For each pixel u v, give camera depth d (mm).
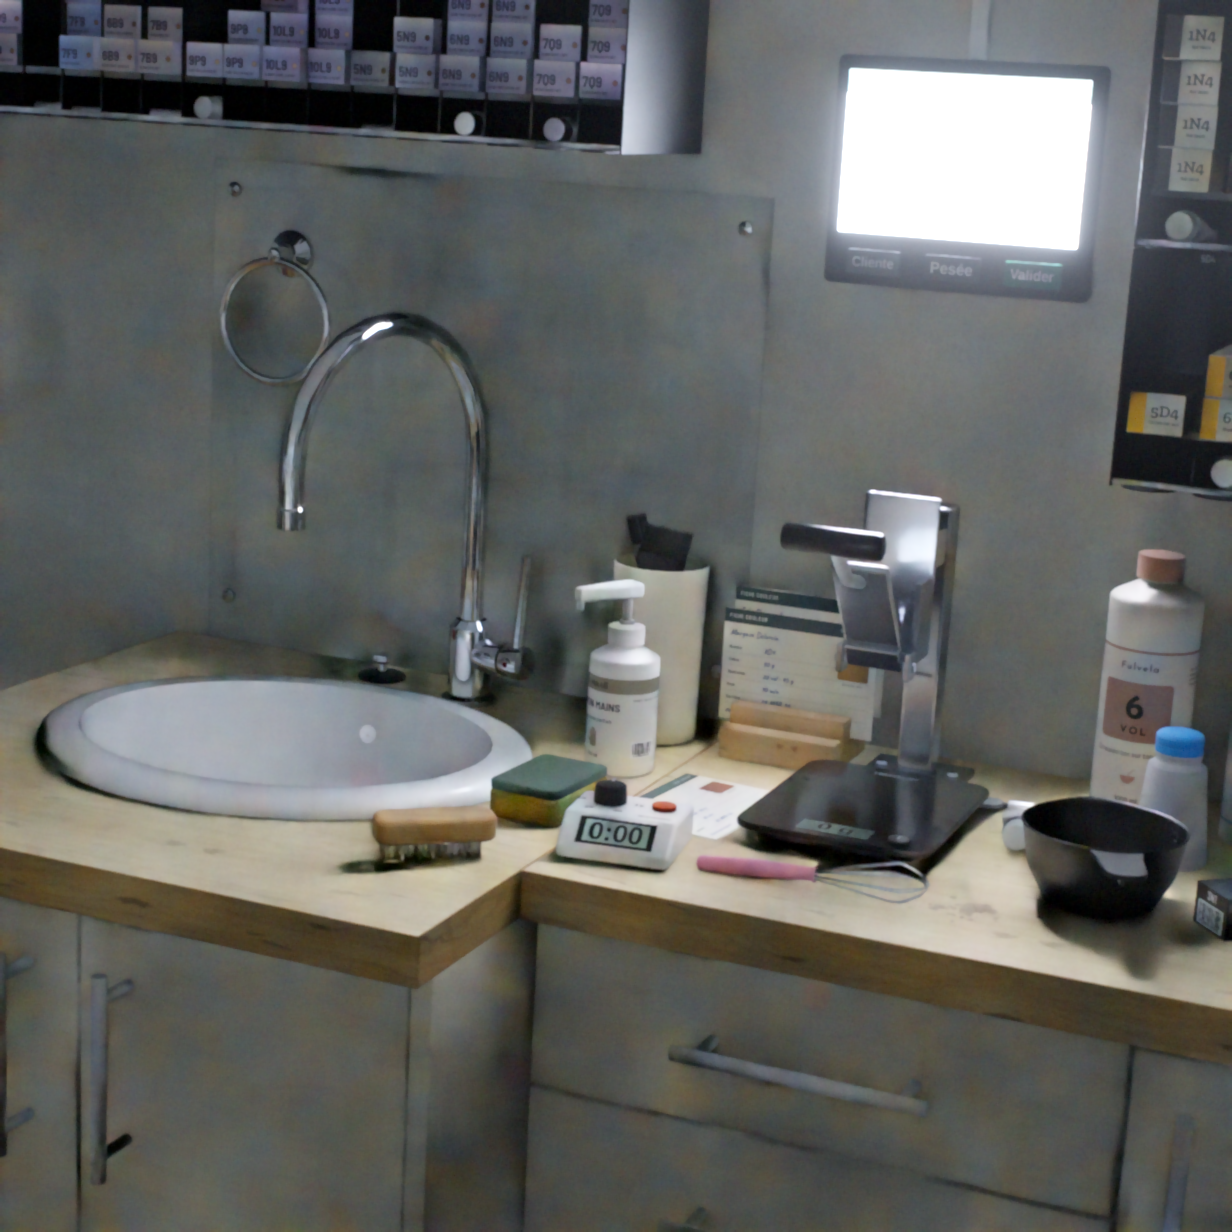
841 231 2050
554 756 1955
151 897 1701
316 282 2257
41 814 1831
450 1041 1689
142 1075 1768
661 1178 1794
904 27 2025
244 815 1852
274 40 2076
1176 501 2008
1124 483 1836
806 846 1857
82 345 2432
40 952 1785
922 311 2066
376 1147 1693
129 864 1728
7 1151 1837
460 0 2001
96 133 2376
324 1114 1706
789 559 2160
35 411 2471
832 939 1670
